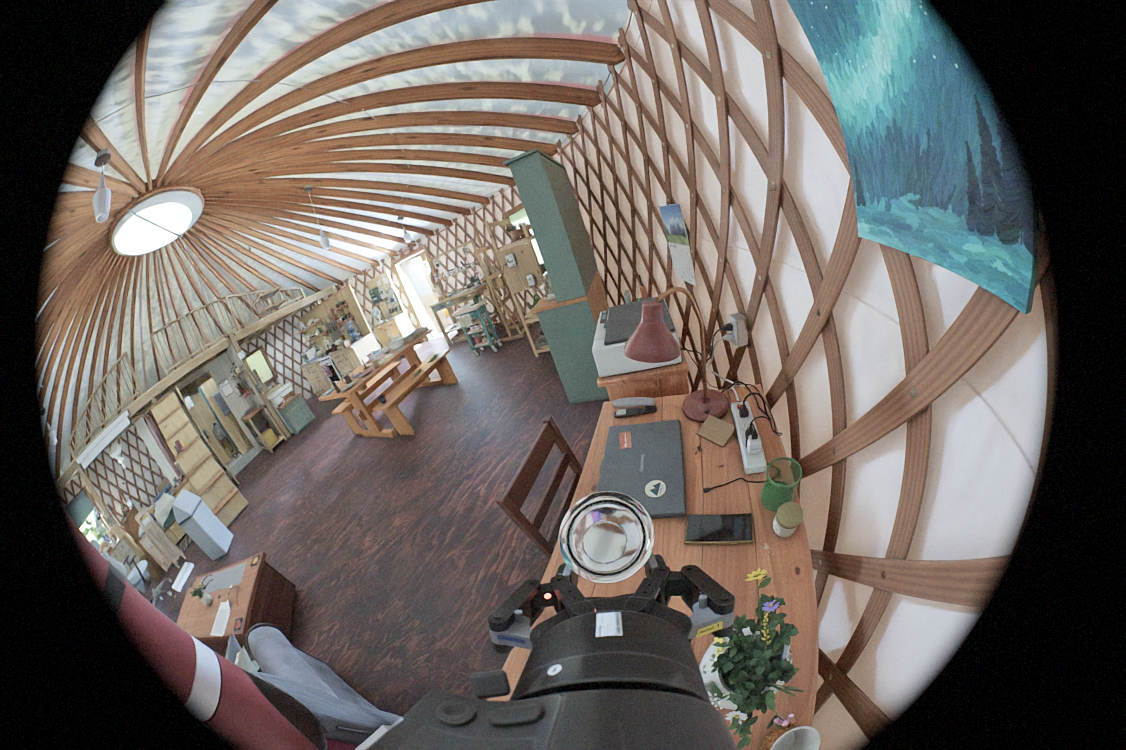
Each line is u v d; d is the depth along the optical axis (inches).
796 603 10.29
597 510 8.95
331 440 132.70
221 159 47.65
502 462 81.81
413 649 33.05
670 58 26.63
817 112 9.48
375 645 33.12
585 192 103.06
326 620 37.48
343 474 98.26
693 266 50.79
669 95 31.62
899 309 8.21
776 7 6.64
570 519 8.13
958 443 3.68
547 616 17.24
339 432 139.31
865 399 13.08
